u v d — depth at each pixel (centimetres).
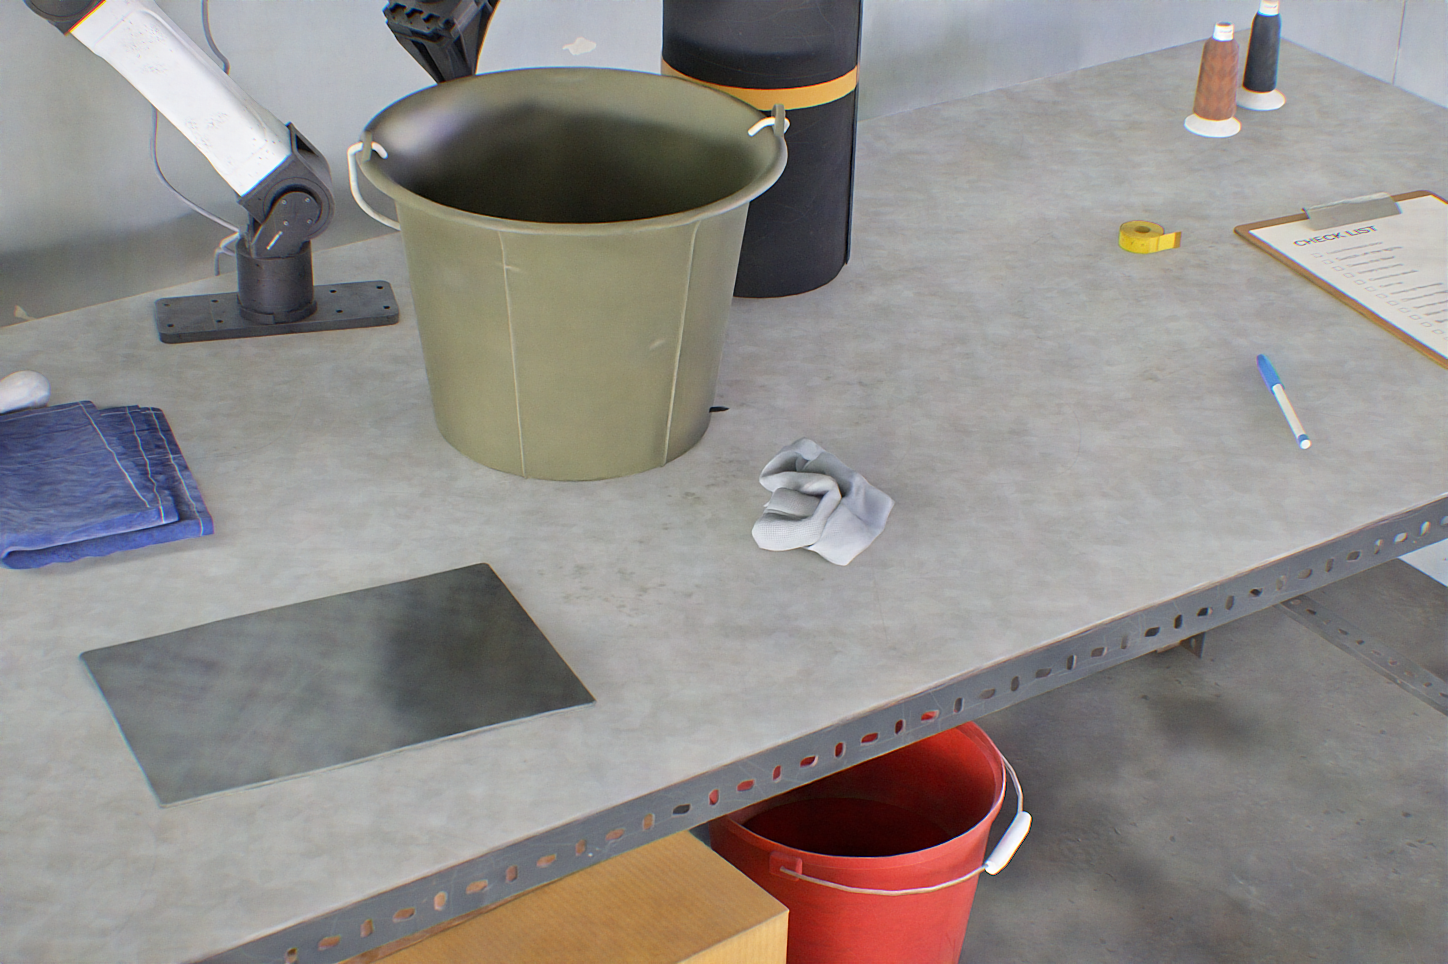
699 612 201.9
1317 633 328.4
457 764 184.7
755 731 189.0
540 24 287.9
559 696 191.4
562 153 229.6
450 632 198.0
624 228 202.1
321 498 214.6
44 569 204.5
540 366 211.1
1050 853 312.0
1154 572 208.4
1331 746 331.7
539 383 212.0
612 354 210.9
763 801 291.9
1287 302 249.4
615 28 293.5
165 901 171.4
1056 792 322.1
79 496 210.6
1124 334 242.9
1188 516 215.8
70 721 187.8
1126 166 275.3
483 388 214.2
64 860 174.7
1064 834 315.2
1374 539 217.3
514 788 182.6
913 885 268.7
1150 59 301.0
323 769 183.3
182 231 274.2
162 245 273.6
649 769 184.8
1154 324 244.8
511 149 228.4
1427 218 265.2
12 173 261.3
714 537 211.1
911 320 244.2
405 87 281.9
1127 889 306.8
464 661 194.8
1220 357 239.6
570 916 243.9
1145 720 335.4
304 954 171.9
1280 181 273.1
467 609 200.7
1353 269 254.8
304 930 171.1
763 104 236.8
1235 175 274.1
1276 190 271.1
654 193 229.4
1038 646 199.5
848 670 195.8
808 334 241.3
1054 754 328.7
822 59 236.8
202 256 276.7
